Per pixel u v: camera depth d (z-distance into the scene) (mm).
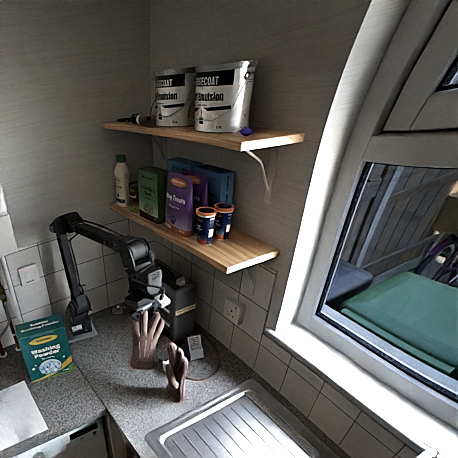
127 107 1231
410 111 695
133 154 1368
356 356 1026
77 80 1099
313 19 684
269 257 1013
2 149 1143
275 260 1063
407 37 659
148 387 1385
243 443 1152
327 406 1073
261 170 907
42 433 1280
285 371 1210
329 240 961
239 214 1121
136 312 1115
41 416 1338
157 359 1494
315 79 716
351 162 810
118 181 1343
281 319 1164
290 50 739
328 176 845
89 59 1072
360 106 747
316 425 1150
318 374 1072
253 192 1022
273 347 1225
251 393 1299
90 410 1334
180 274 1456
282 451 1107
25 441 1262
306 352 1098
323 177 838
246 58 836
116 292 1779
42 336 1338
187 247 1090
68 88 1104
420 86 673
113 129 1177
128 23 1053
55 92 1095
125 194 1366
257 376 1357
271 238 1039
